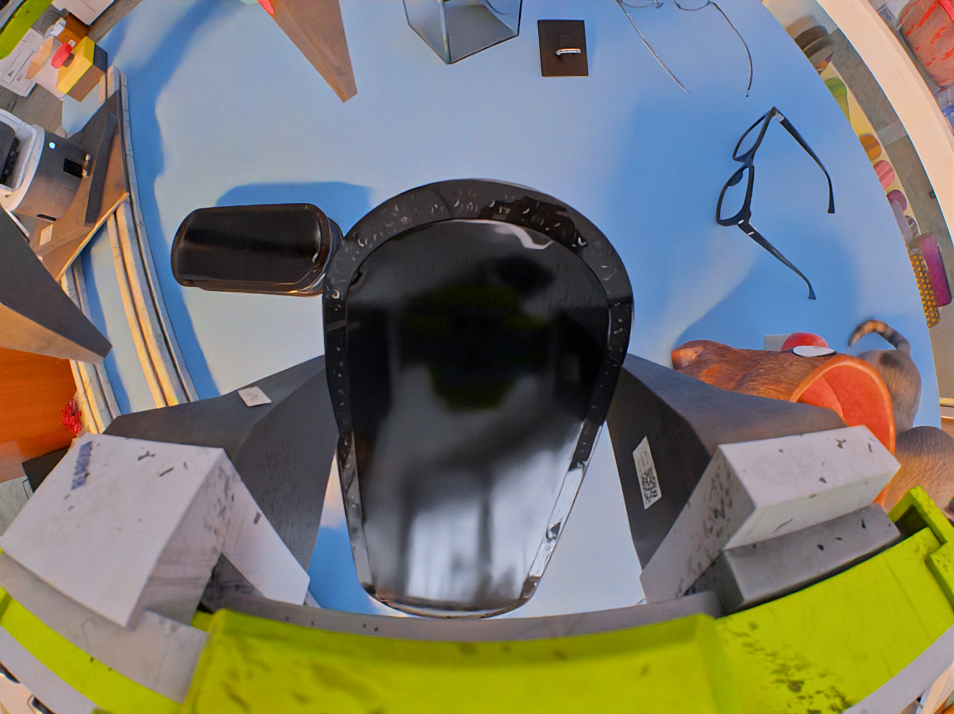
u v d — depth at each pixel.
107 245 0.273
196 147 0.268
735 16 0.251
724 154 0.262
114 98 0.229
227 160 0.268
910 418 0.202
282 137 0.267
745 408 0.055
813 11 0.376
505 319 0.073
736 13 0.250
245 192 0.269
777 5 0.357
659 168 0.264
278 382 0.072
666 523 0.057
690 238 0.267
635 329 0.271
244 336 0.275
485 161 0.266
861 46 0.240
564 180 0.266
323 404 0.081
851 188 0.259
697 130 0.261
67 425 0.948
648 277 0.269
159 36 0.259
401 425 0.085
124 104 0.256
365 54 0.262
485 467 0.090
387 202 0.065
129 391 0.280
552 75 0.259
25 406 0.794
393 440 0.087
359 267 0.070
